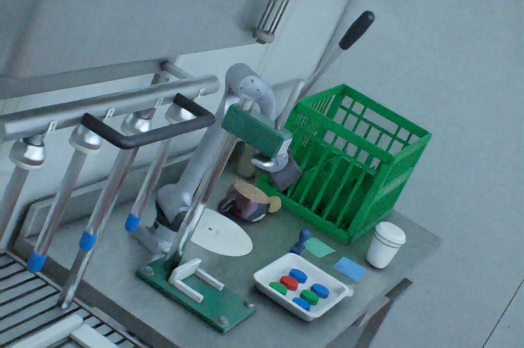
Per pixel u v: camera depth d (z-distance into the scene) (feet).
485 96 11.526
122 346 7.426
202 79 6.430
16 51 4.464
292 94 7.745
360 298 9.542
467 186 11.765
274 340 8.245
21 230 7.998
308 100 10.621
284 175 8.891
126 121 5.964
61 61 4.738
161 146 6.515
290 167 8.890
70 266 7.927
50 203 8.061
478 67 11.506
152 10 5.216
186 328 7.855
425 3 11.622
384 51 11.891
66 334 7.216
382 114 11.510
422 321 12.227
